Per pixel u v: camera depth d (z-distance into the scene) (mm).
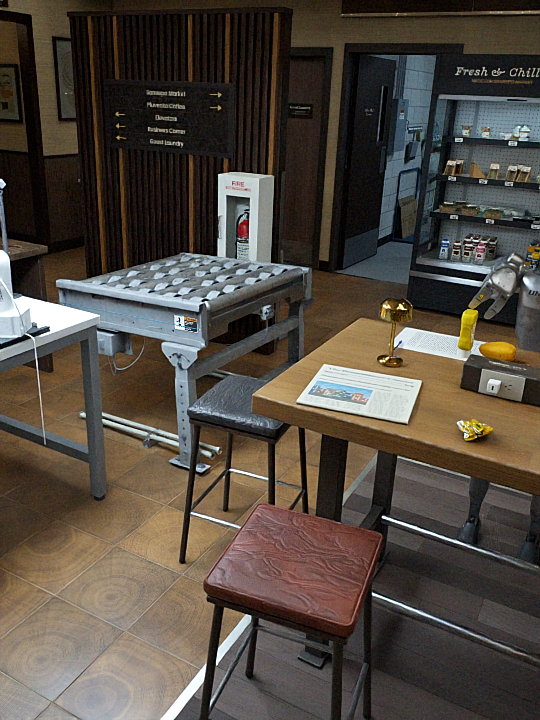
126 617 2215
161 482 2986
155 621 2204
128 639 2127
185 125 4219
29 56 6186
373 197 7063
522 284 2287
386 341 2169
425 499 2944
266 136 3997
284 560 1524
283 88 3891
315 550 1564
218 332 2950
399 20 5630
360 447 3359
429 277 5414
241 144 4086
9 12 5902
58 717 1854
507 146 5425
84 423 3479
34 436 2908
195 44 4058
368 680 1821
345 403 1696
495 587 2426
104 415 3497
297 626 1408
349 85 6077
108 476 3014
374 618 2257
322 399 1713
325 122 6216
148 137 4387
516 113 5316
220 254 4189
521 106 5283
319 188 6456
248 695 1947
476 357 1849
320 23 5962
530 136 5319
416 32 5595
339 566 1514
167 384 3983
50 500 2822
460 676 2044
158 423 3512
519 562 2173
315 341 4787
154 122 4326
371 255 7395
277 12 3714
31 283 3887
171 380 4040
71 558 2481
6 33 6516
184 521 2415
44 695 1919
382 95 6985
